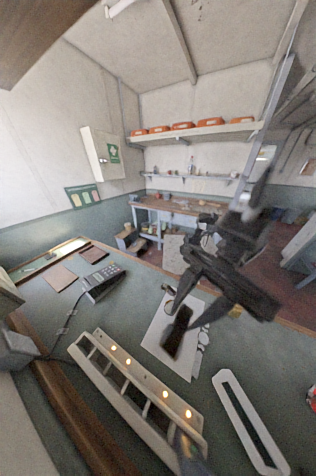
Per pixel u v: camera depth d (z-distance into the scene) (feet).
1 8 0.236
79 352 0.876
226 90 3.482
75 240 3.666
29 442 0.459
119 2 1.545
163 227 7.004
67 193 3.355
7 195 2.375
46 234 3.203
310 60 2.721
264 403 0.790
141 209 7.185
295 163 8.644
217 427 0.714
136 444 0.665
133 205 5.741
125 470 0.593
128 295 1.524
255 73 3.044
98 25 2.148
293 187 9.417
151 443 0.565
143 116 4.976
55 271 1.823
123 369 0.820
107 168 3.867
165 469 0.596
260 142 3.754
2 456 0.359
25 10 0.249
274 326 1.209
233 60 2.949
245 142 3.930
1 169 2.206
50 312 1.327
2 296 0.879
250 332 1.170
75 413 0.720
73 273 1.795
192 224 4.853
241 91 3.351
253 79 3.120
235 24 2.104
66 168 3.195
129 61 3.046
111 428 0.712
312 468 0.565
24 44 0.336
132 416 0.638
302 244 4.751
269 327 1.203
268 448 0.536
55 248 3.210
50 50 2.252
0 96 1.929
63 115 2.799
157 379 0.873
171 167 5.612
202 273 0.640
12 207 2.489
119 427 0.716
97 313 1.329
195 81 3.596
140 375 0.888
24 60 0.394
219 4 1.803
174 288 1.614
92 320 1.266
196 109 4.062
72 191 3.459
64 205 3.411
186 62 2.863
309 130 7.480
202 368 0.956
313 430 0.676
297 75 3.269
